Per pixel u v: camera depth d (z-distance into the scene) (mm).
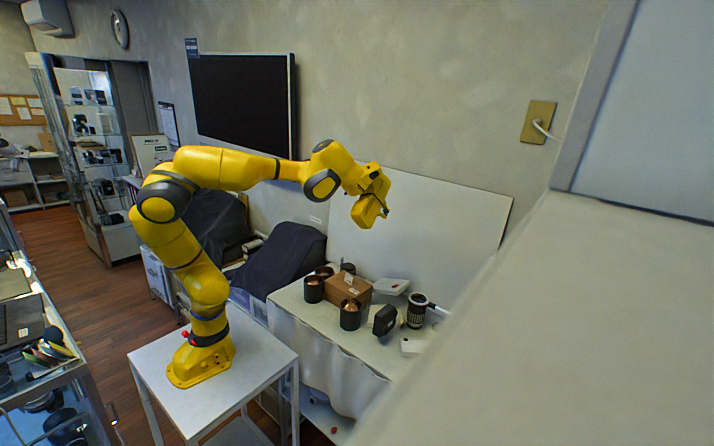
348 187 896
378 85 1192
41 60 2404
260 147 1592
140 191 704
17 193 4165
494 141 997
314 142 1486
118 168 3363
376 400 1006
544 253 183
